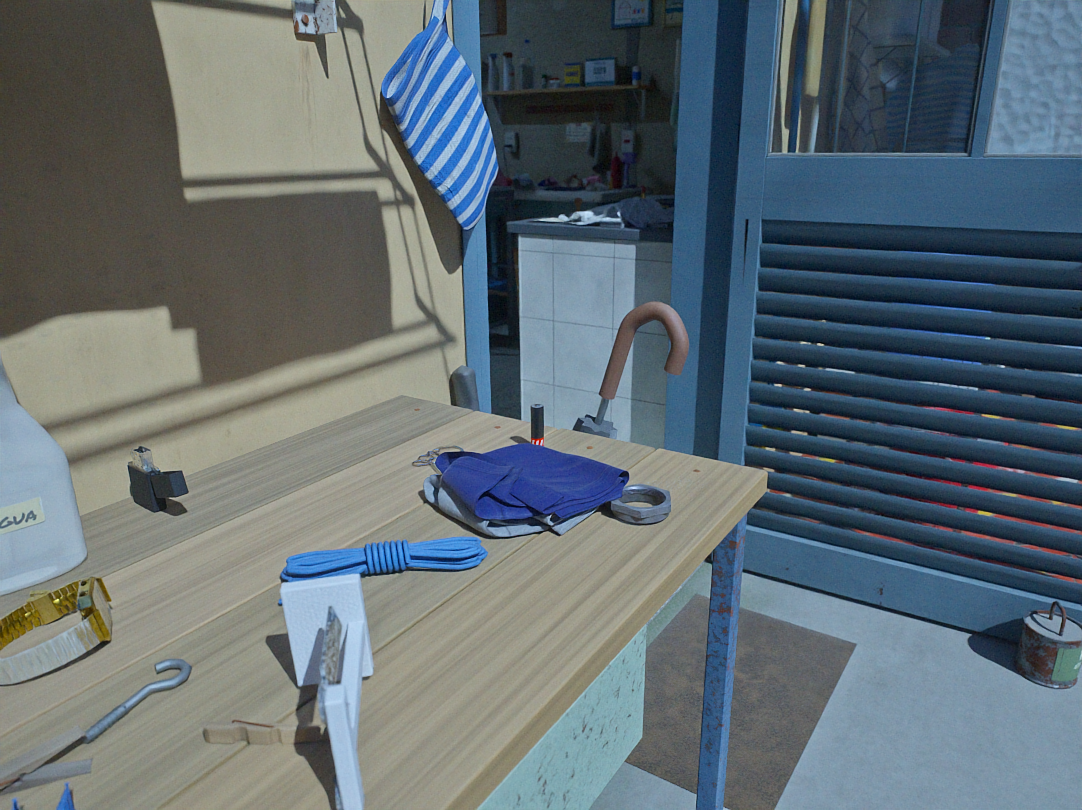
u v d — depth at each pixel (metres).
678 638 1.867
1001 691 1.689
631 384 2.293
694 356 2.095
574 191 4.418
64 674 0.493
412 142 0.959
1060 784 1.446
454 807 0.399
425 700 0.467
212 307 0.790
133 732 0.444
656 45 4.529
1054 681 1.690
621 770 1.486
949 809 1.394
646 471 0.787
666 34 4.481
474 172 0.996
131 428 0.741
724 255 1.977
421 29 0.966
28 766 0.404
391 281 0.997
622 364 0.959
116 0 0.665
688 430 2.165
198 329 0.782
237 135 0.781
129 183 0.700
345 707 0.362
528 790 0.471
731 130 1.884
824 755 1.518
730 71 1.848
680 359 0.911
